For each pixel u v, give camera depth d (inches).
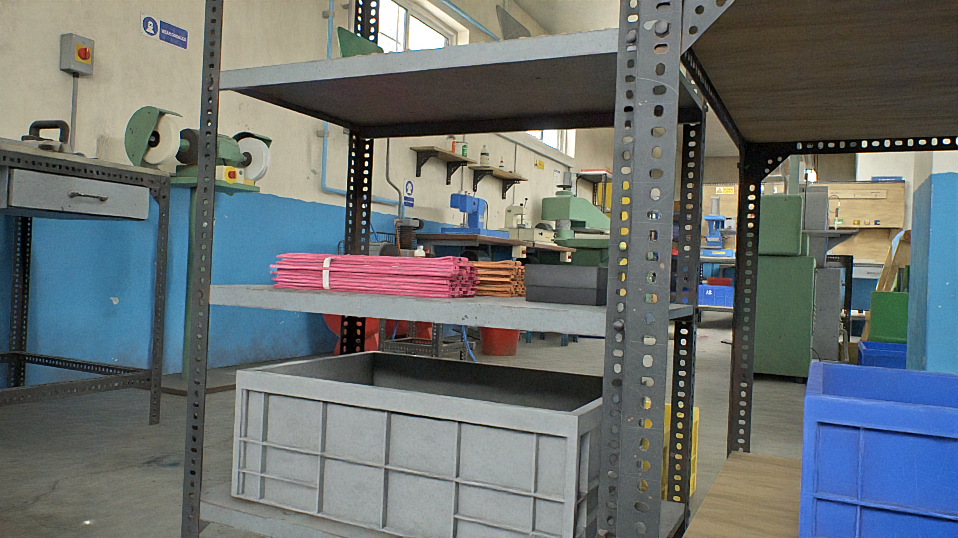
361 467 43.70
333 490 44.57
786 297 155.31
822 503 32.70
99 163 83.21
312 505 45.25
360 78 47.47
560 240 280.18
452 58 39.72
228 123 141.07
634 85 35.17
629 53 35.31
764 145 57.33
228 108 140.92
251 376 46.98
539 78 45.52
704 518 41.08
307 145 162.53
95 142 115.79
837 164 536.02
